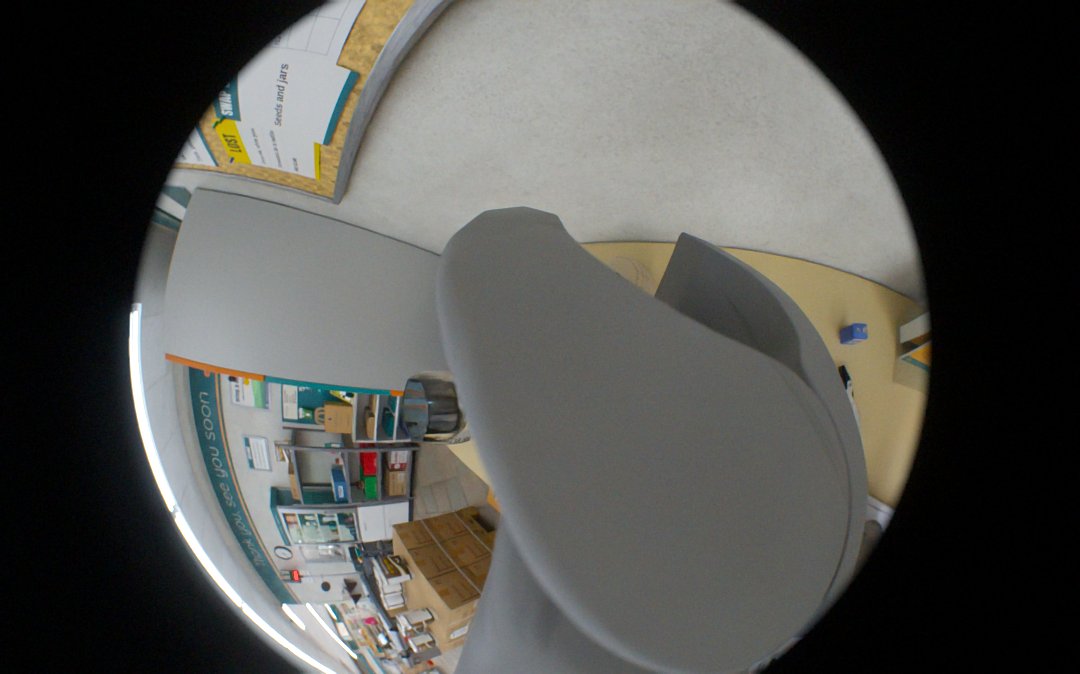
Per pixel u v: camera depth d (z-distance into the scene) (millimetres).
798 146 59
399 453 2419
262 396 1441
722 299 60
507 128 179
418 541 1221
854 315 112
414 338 737
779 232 167
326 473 2015
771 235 181
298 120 98
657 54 61
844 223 76
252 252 316
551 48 79
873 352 84
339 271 526
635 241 359
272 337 410
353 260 548
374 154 222
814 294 162
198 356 214
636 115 126
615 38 59
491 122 172
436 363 811
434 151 225
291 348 458
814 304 162
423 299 734
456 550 1259
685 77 70
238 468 1102
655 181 203
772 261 207
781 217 145
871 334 88
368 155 223
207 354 242
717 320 63
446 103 144
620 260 291
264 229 326
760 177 119
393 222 491
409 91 122
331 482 2057
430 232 538
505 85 122
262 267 352
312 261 461
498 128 180
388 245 611
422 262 703
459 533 1443
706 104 84
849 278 115
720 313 61
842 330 124
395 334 689
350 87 85
